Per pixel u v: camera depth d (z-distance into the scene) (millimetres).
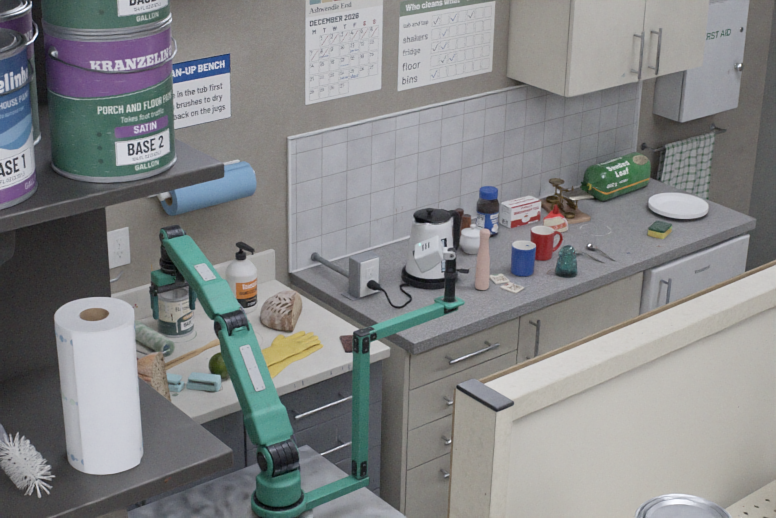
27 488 1882
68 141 1728
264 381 3320
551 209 4894
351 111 4332
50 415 2069
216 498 3515
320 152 4294
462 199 4775
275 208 4263
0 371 2161
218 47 3930
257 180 4182
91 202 1704
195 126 3969
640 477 1730
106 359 1851
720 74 5276
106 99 1694
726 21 5192
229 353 3311
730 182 5828
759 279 1792
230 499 3513
